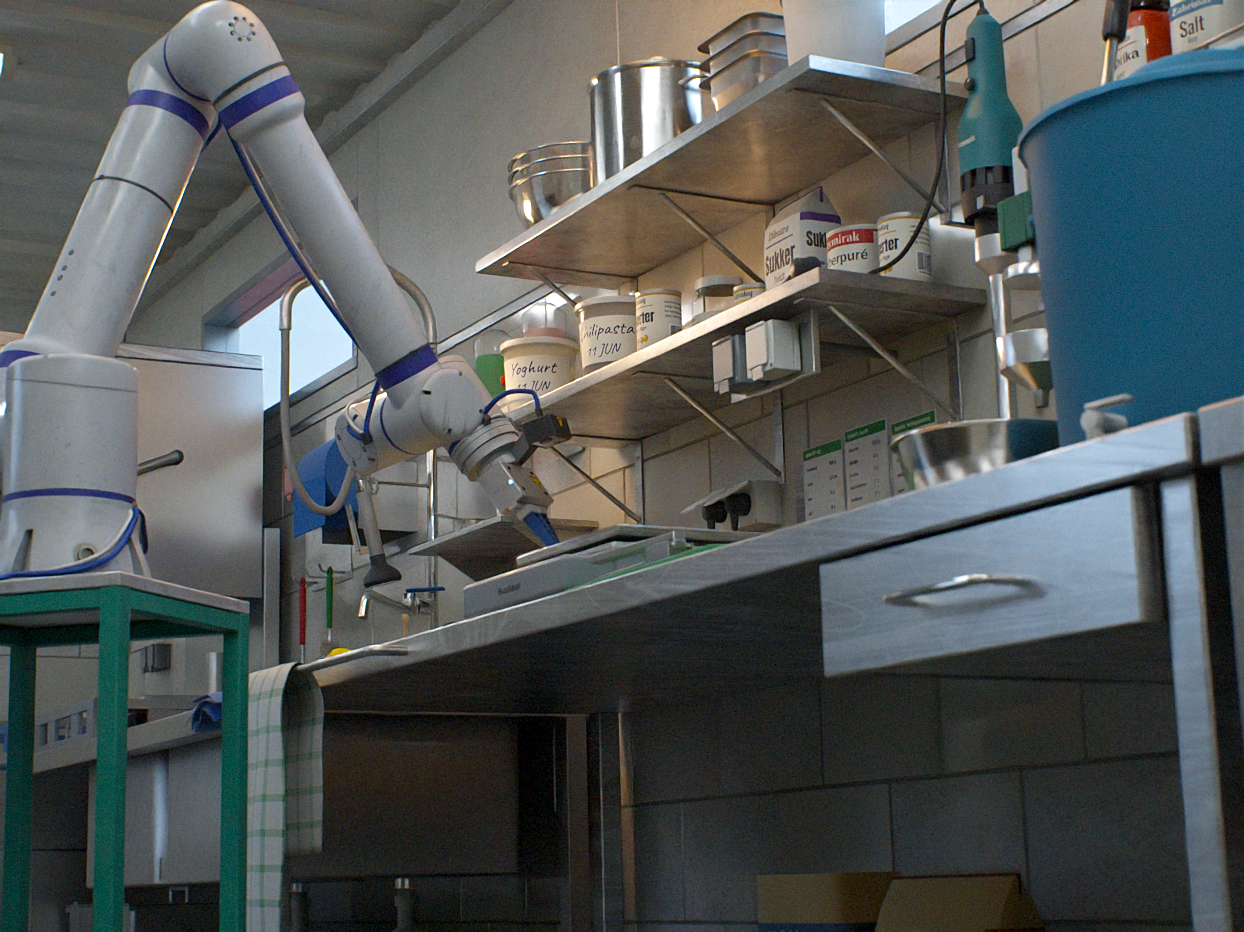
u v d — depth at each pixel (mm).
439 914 4462
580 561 2663
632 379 3390
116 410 2610
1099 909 2712
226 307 6020
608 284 3950
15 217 6090
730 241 3632
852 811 3197
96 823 2368
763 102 3053
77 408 2580
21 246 6352
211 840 3777
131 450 2629
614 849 3721
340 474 4665
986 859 2915
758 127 3153
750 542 2176
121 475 2603
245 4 4701
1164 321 1811
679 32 3844
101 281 2851
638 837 3755
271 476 5586
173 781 3996
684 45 3824
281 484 5514
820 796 3273
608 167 3476
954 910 2665
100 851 2360
